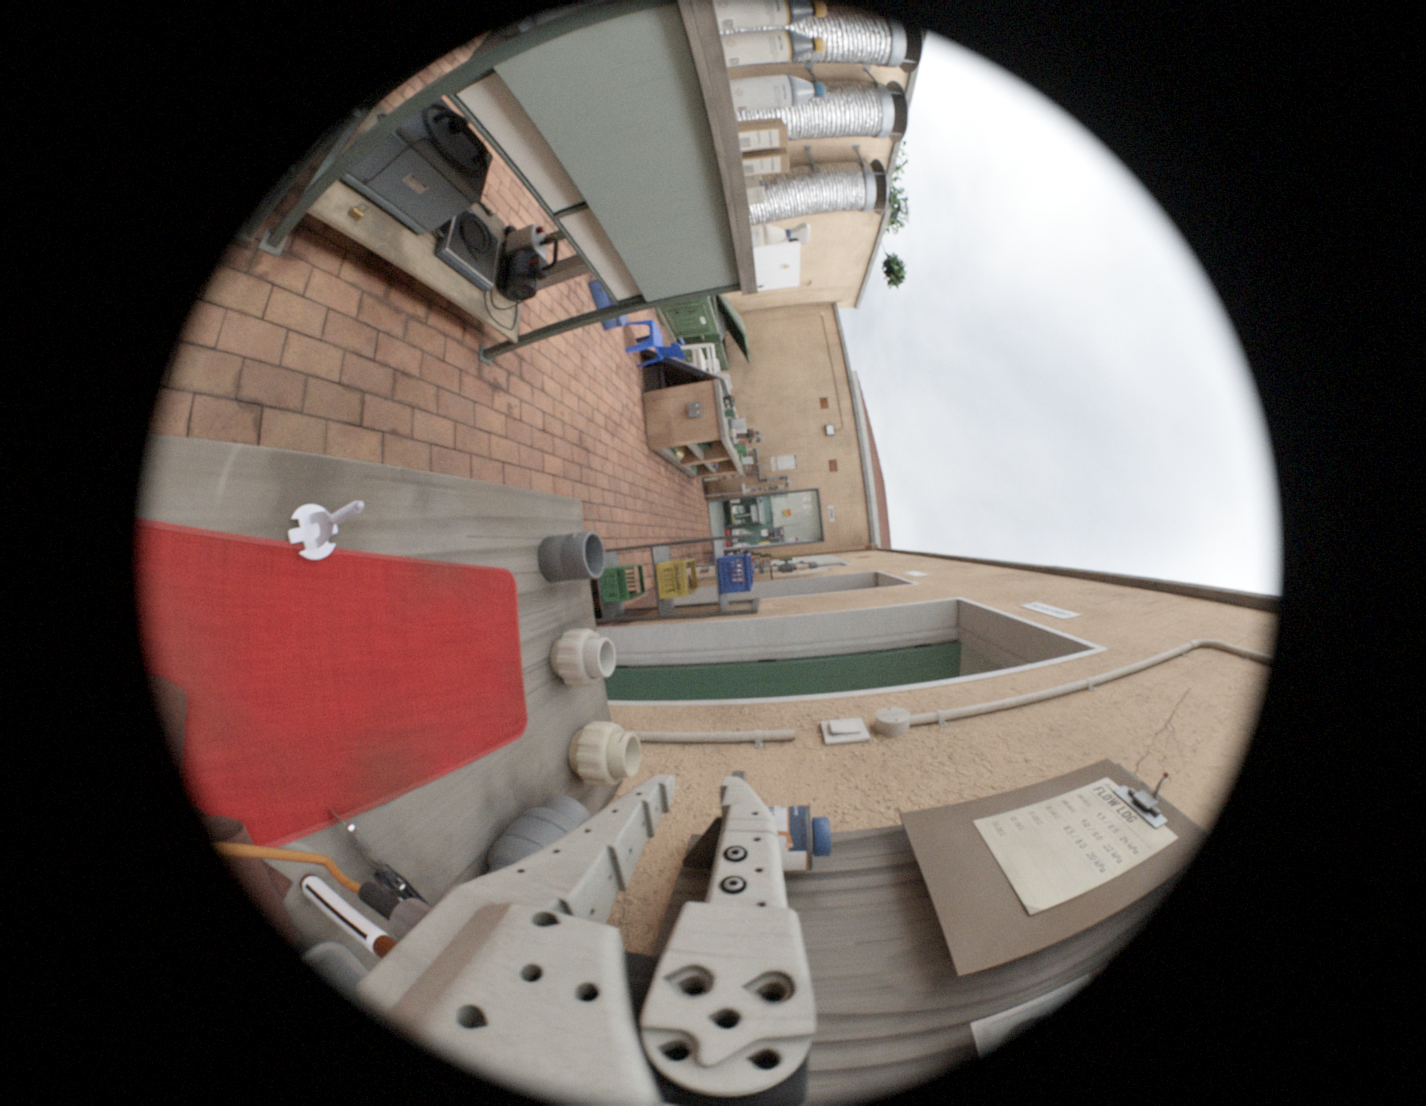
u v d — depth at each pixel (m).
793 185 3.124
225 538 0.107
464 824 0.252
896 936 0.222
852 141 2.741
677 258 1.009
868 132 2.175
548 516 0.468
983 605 1.441
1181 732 0.294
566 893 0.054
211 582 0.097
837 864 0.337
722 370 6.474
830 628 1.781
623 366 3.138
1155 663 0.515
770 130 0.553
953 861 0.264
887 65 1.326
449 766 0.255
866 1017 0.145
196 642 0.083
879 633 1.741
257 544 0.129
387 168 0.442
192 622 0.082
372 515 0.221
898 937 0.220
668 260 1.015
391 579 0.233
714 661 1.890
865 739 0.622
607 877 0.068
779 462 6.637
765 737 0.677
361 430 0.835
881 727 0.639
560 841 0.071
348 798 0.157
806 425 6.514
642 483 3.430
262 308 0.427
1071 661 0.708
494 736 0.318
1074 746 0.417
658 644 1.936
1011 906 0.184
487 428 1.432
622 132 0.513
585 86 0.368
